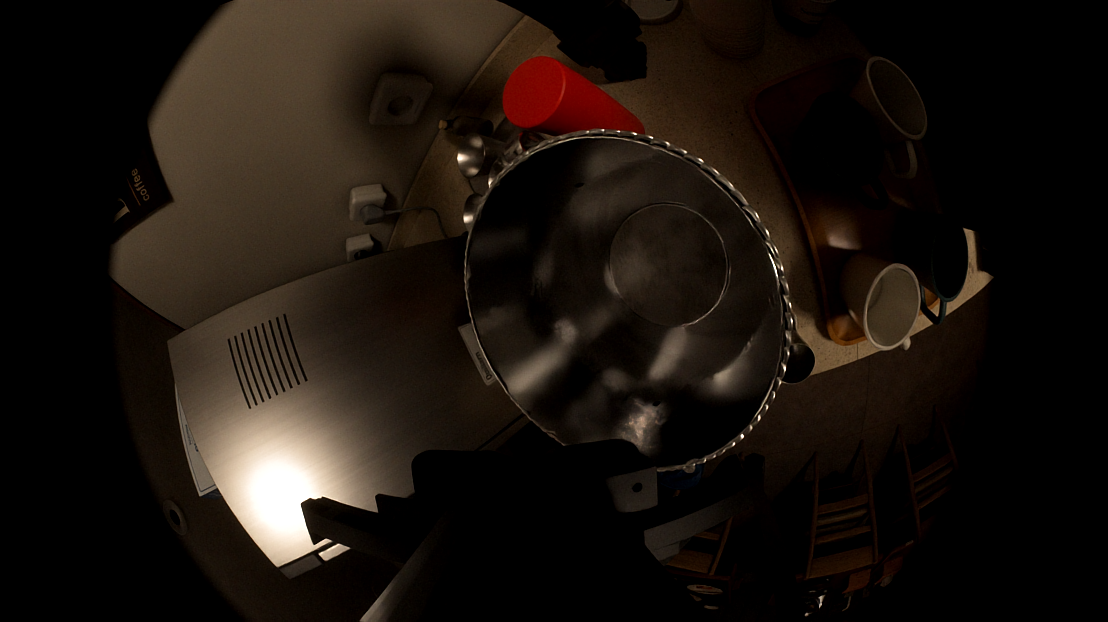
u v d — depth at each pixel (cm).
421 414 30.2
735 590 72.6
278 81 10.3
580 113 14.4
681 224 27.1
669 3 14.5
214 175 11.0
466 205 38.6
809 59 8.6
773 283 8.4
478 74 30.0
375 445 24.5
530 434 245.9
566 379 25.5
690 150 23.4
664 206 27.7
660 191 21.9
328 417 21.6
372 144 33.7
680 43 17.6
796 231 18.7
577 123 15.3
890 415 40.2
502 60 28.6
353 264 29.3
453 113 36.4
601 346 29.6
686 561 63.5
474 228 18.3
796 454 85.7
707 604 59.4
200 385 8.7
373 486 22.0
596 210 26.0
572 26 12.6
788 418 88.6
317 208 38.0
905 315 7.2
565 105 13.0
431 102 32.5
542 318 27.5
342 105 22.0
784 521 89.8
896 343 7.7
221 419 10.1
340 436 21.8
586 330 30.2
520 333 25.5
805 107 12.3
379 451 24.5
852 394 61.0
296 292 22.6
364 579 77.6
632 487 6.2
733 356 16.6
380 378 28.1
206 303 24.4
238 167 14.7
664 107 23.0
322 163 29.2
